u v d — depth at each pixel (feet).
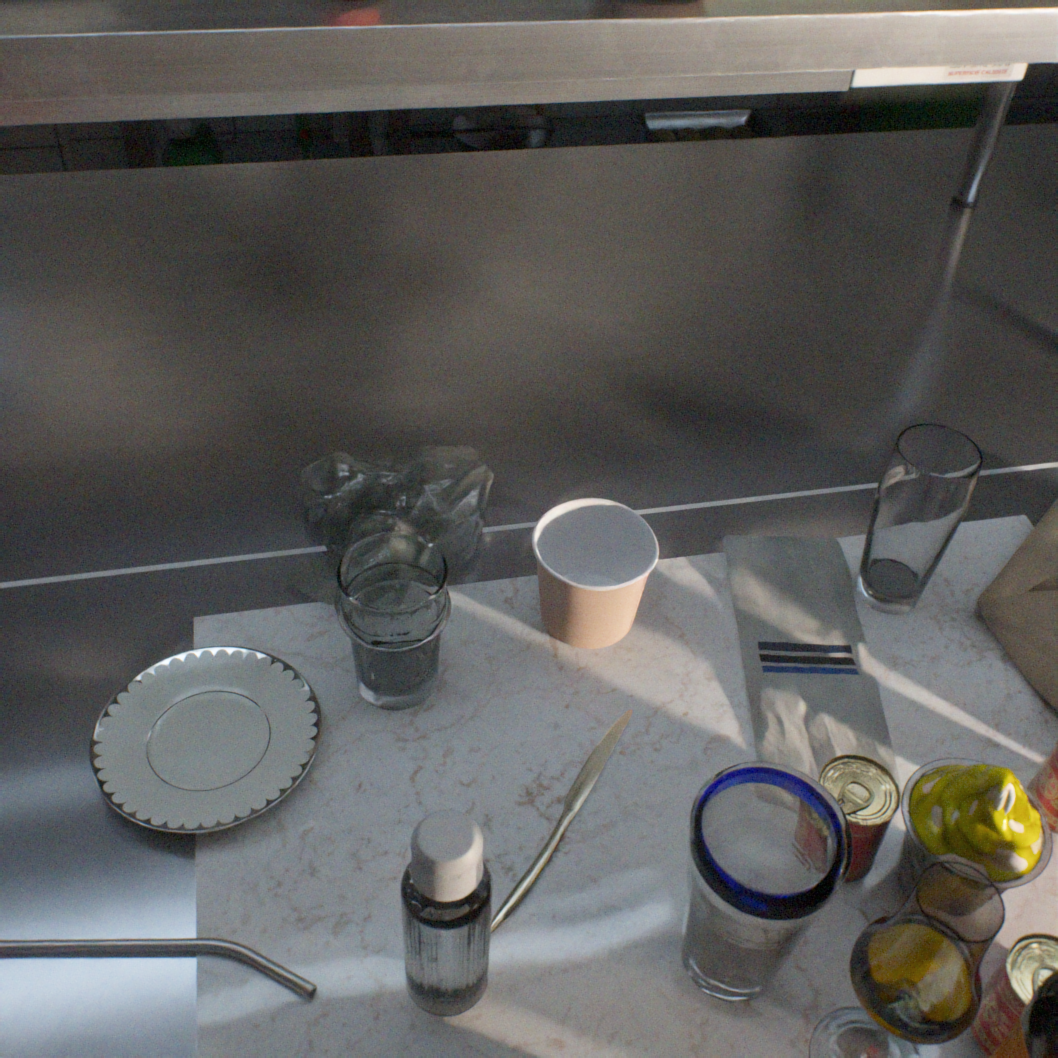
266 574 3.192
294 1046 2.287
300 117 7.899
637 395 3.870
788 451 3.705
